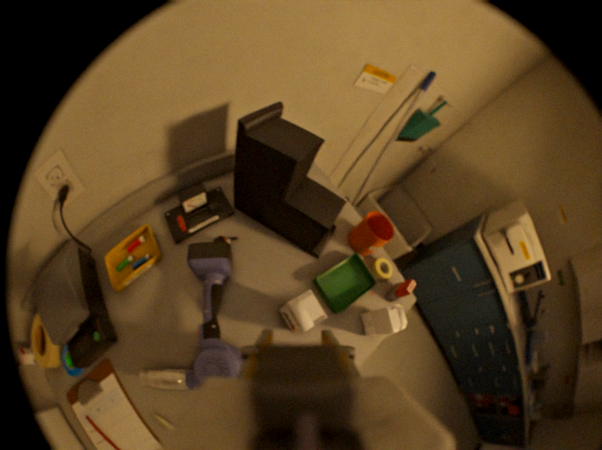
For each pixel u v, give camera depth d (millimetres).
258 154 240
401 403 65
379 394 73
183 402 248
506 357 1089
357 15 114
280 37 139
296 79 263
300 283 411
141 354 236
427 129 717
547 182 656
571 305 777
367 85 357
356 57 244
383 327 379
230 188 402
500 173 954
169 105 155
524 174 792
